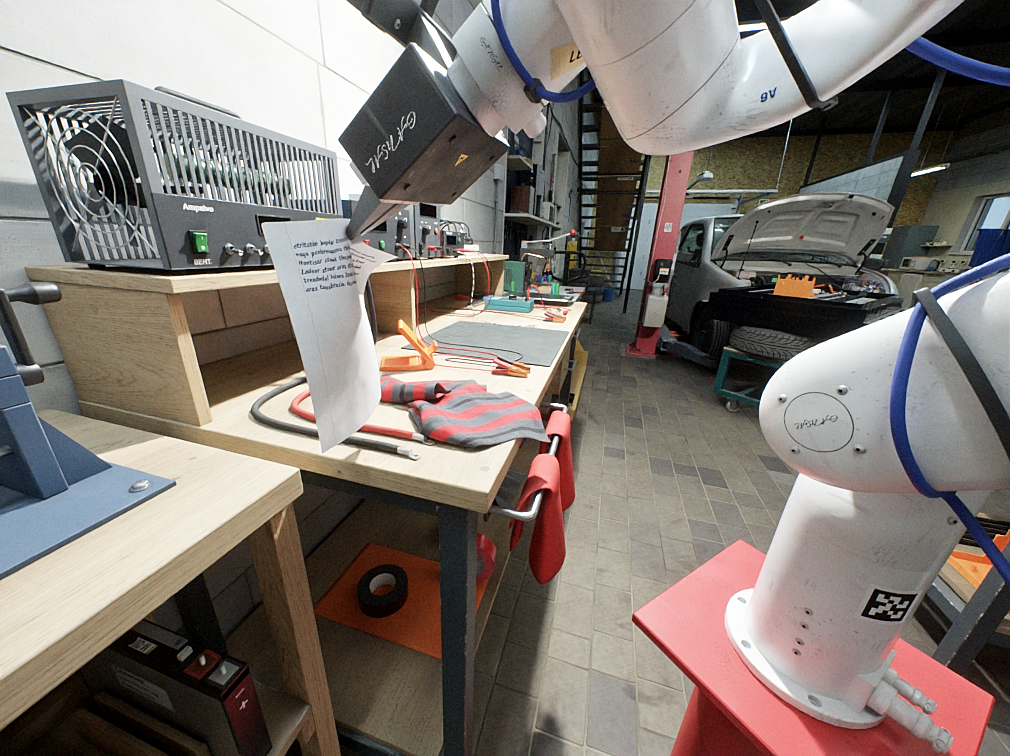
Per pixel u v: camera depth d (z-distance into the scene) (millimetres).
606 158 5842
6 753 471
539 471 605
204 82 696
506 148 350
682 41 190
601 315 6494
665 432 2422
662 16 180
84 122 499
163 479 394
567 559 1413
